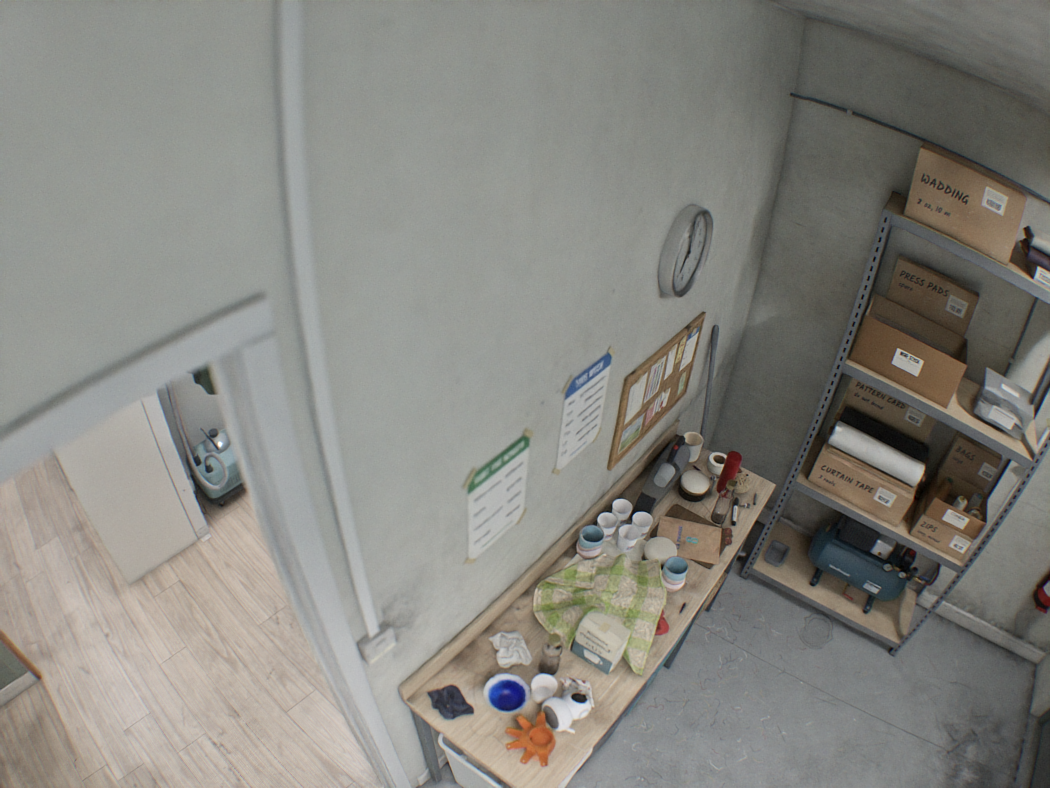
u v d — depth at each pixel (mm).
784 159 2284
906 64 1733
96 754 1649
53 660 1952
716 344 2324
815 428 2267
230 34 489
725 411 3045
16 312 416
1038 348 1801
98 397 523
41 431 469
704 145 1552
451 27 721
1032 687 2026
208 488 2836
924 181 1615
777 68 1826
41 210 403
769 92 1842
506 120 897
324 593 989
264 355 704
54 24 323
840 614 2530
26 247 403
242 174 587
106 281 499
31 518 2617
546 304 1228
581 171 1126
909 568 2402
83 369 508
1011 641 2252
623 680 1531
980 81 1547
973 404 1911
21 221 388
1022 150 1546
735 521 2023
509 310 1130
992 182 1433
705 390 2609
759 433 2961
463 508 1298
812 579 2683
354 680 1193
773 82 1841
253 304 661
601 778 1987
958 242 1596
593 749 1834
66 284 458
